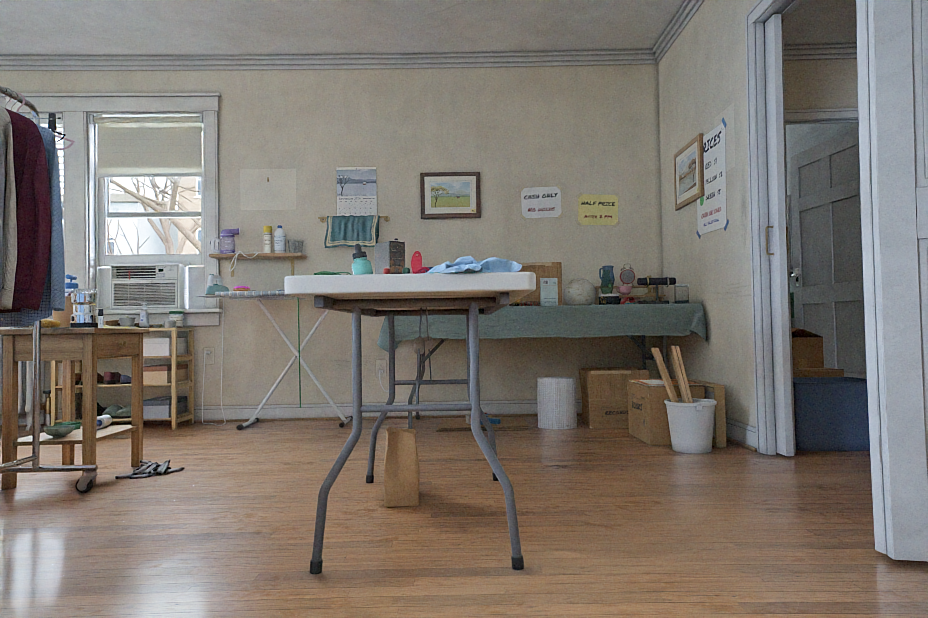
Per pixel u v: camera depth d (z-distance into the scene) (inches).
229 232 178.09
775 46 121.38
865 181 69.43
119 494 100.45
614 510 86.24
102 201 186.57
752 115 125.39
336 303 68.23
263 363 181.93
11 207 83.76
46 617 57.21
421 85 184.51
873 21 67.94
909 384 66.25
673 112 172.05
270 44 176.24
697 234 155.66
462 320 151.31
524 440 141.57
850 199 195.64
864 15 69.63
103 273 186.60
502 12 160.46
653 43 179.62
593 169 183.91
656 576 63.35
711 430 125.20
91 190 184.09
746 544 72.41
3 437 106.08
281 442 144.76
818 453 123.35
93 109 183.10
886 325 66.74
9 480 105.87
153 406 168.46
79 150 182.69
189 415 177.18
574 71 184.76
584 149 184.08
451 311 102.90
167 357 169.07
